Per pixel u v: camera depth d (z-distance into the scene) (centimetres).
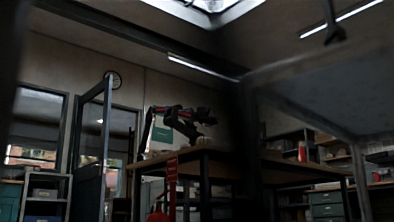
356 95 130.4
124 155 984.4
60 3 421.7
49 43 502.1
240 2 11.3
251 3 452.3
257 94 10.2
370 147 510.8
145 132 287.9
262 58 577.1
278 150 9.9
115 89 547.7
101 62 547.9
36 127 845.5
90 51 540.8
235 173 9.4
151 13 456.9
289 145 600.2
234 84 10.1
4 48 59.1
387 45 89.7
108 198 654.8
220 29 10.6
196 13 11.1
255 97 10.1
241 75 10.2
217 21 10.7
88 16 441.7
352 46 95.5
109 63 556.7
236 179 9.4
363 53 93.1
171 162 234.7
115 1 432.7
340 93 128.4
